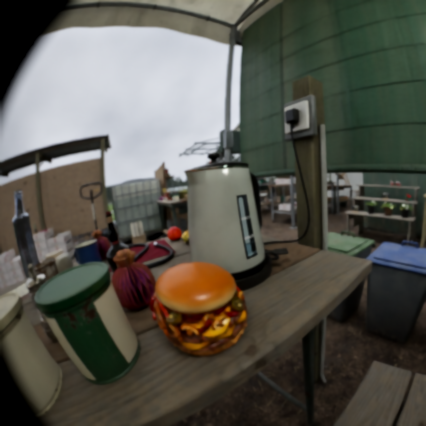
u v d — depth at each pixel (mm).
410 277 818
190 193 289
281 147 786
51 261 195
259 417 559
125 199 2424
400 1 279
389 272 888
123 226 2451
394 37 365
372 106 503
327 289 318
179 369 146
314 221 549
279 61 668
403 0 271
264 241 591
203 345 162
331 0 411
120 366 111
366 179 3242
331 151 642
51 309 58
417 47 339
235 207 307
